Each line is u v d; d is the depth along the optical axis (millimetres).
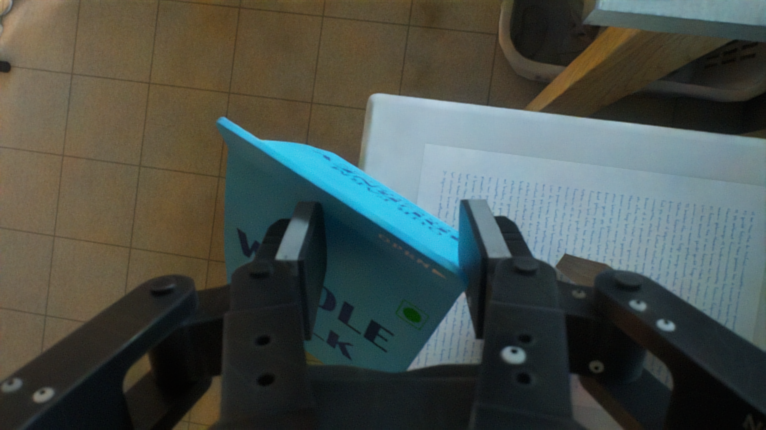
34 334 1507
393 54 1379
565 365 74
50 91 1480
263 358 77
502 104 1355
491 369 74
